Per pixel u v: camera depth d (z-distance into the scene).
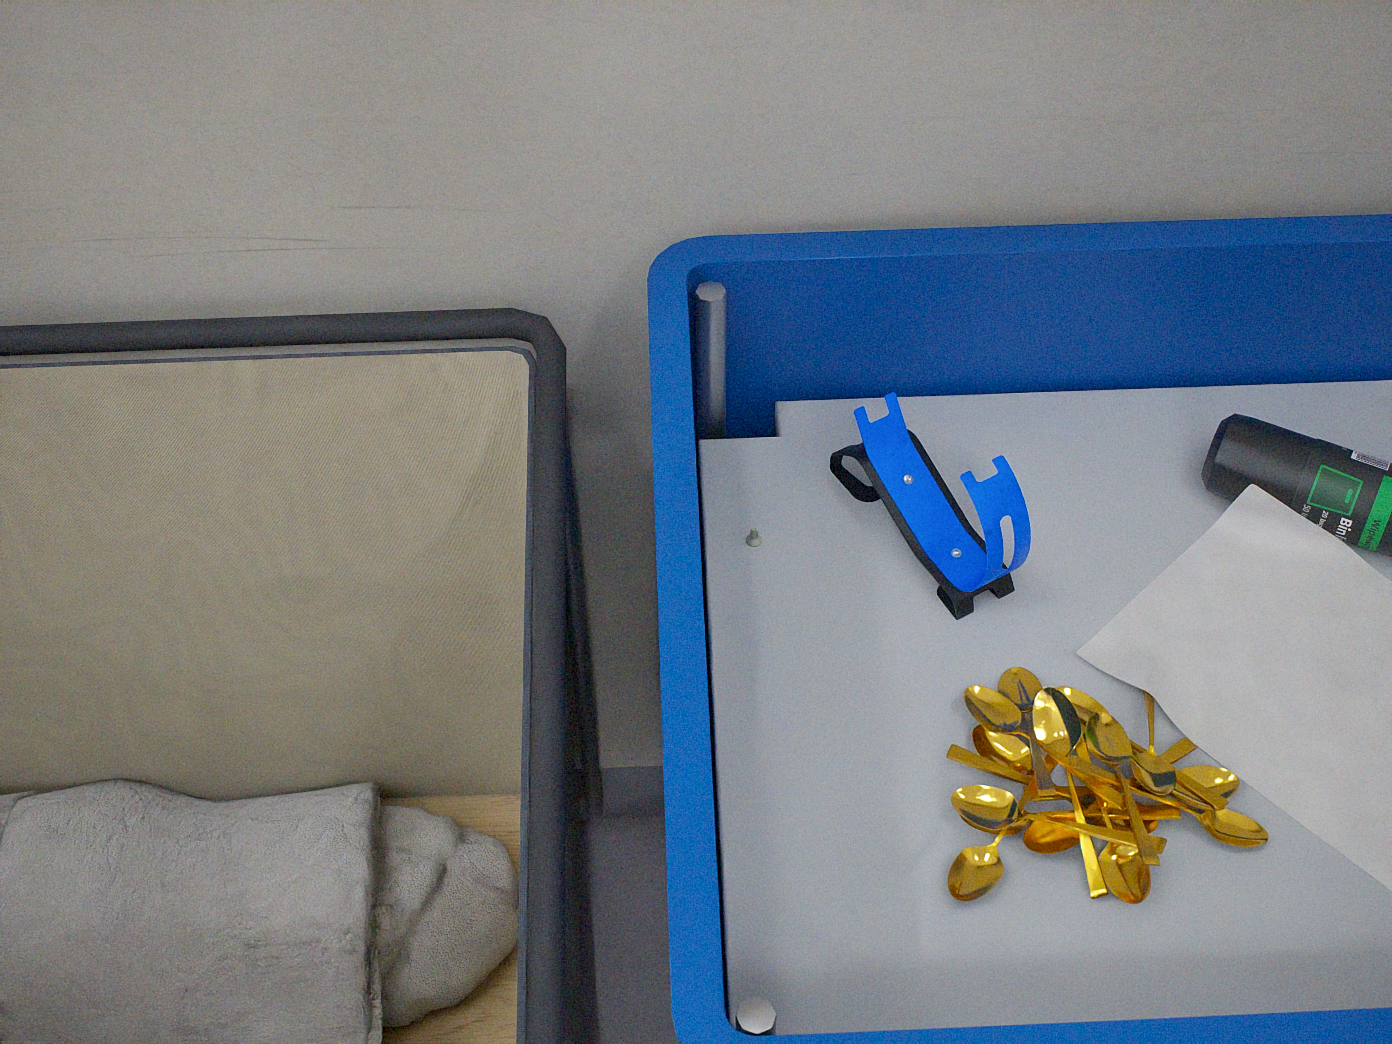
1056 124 1.388
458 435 1.521
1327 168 1.429
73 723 1.810
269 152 1.378
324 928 1.690
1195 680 1.343
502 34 1.309
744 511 1.441
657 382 1.331
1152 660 1.349
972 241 1.415
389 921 1.723
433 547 1.629
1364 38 1.340
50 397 1.470
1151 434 1.486
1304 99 1.379
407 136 1.372
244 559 1.631
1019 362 1.498
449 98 1.348
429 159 1.389
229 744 1.844
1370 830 1.269
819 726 1.324
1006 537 1.424
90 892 1.714
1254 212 1.460
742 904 1.240
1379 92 1.377
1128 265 1.424
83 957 1.684
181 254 1.449
